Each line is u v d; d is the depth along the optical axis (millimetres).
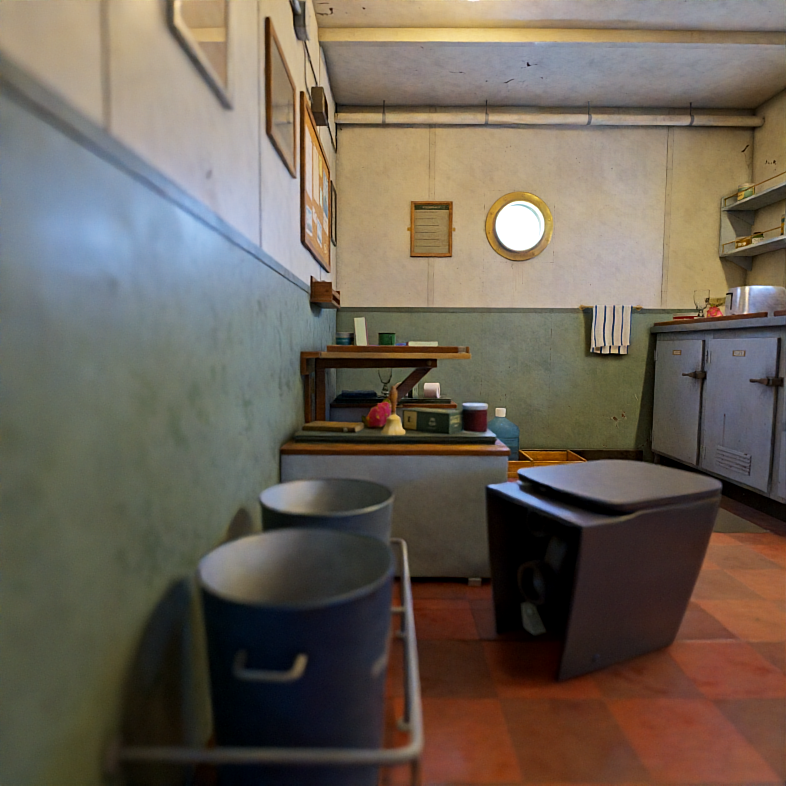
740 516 2403
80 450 594
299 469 1680
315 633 701
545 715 1089
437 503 1686
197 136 946
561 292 3354
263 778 729
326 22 2426
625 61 2736
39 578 524
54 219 544
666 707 1113
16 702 490
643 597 1245
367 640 752
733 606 1554
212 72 972
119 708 680
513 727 1054
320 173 2502
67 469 570
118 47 662
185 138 891
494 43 2483
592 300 3356
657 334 3353
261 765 726
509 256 3328
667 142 3273
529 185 3300
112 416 663
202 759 657
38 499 522
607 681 1202
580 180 3296
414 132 3279
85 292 602
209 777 925
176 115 853
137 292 727
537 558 1485
